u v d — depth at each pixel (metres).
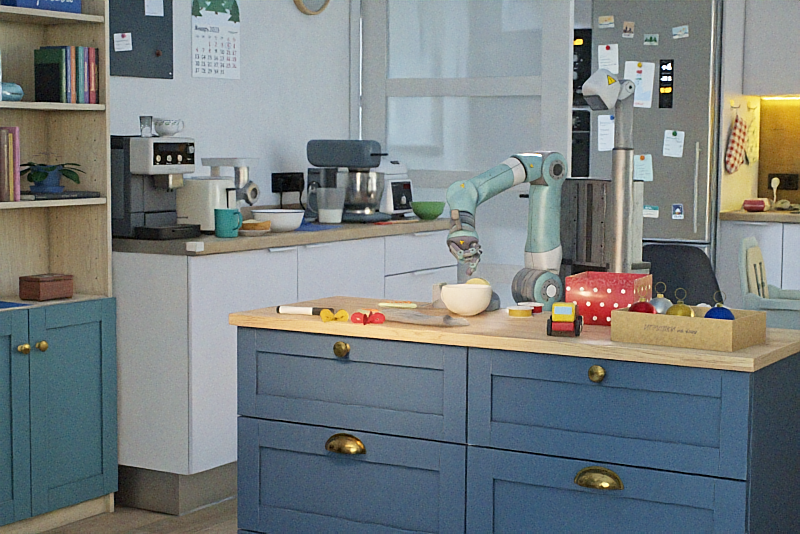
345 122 6.505
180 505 4.812
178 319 4.749
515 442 2.947
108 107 4.740
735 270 6.954
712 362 2.708
